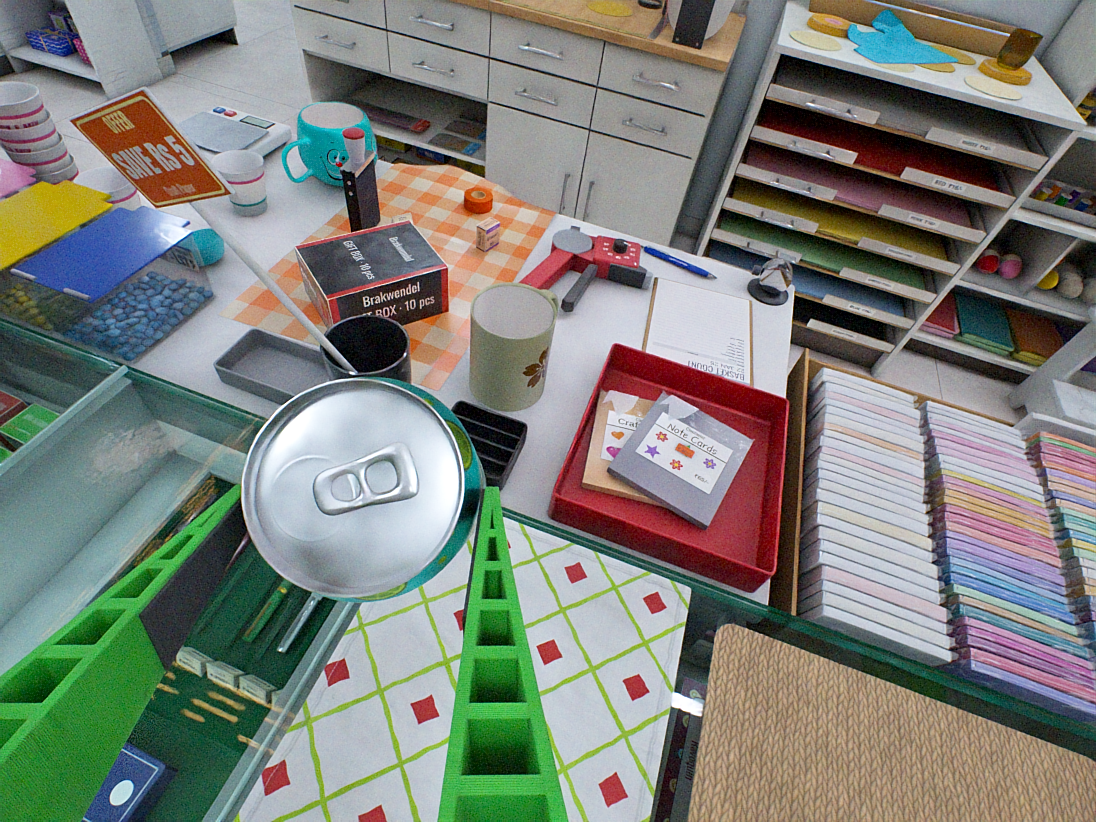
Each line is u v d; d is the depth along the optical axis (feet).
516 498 2.004
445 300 2.522
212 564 0.472
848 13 5.666
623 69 5.665
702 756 1.456
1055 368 6.402
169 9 9.455
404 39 6.163
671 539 1.794
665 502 1.980
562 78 5.928
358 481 0.507
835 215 6.199
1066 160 6.349
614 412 2.255
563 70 5.857
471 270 2.800
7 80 8.989
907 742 1.539
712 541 1.980
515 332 2.330
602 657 1.591
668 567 1.906
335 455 0.512
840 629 1.800
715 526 2.021
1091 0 5.268
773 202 6.208
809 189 5.613
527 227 3.110
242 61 10.507
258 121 3.293
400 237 2.486
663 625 1.672
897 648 1.767
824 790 1.440
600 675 1.559
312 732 1.387
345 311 2.255
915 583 1.869
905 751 1.524
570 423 2.256
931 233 6.217
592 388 2.394
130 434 1.858
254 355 2.262
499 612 0.399
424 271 2.355
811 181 5.803
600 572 1.755
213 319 2.374
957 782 1.490
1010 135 5.248
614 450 2.132
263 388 2.081
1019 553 1.997
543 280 2.660
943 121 5.253
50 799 0.314
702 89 5.560
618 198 6.663
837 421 2.304
